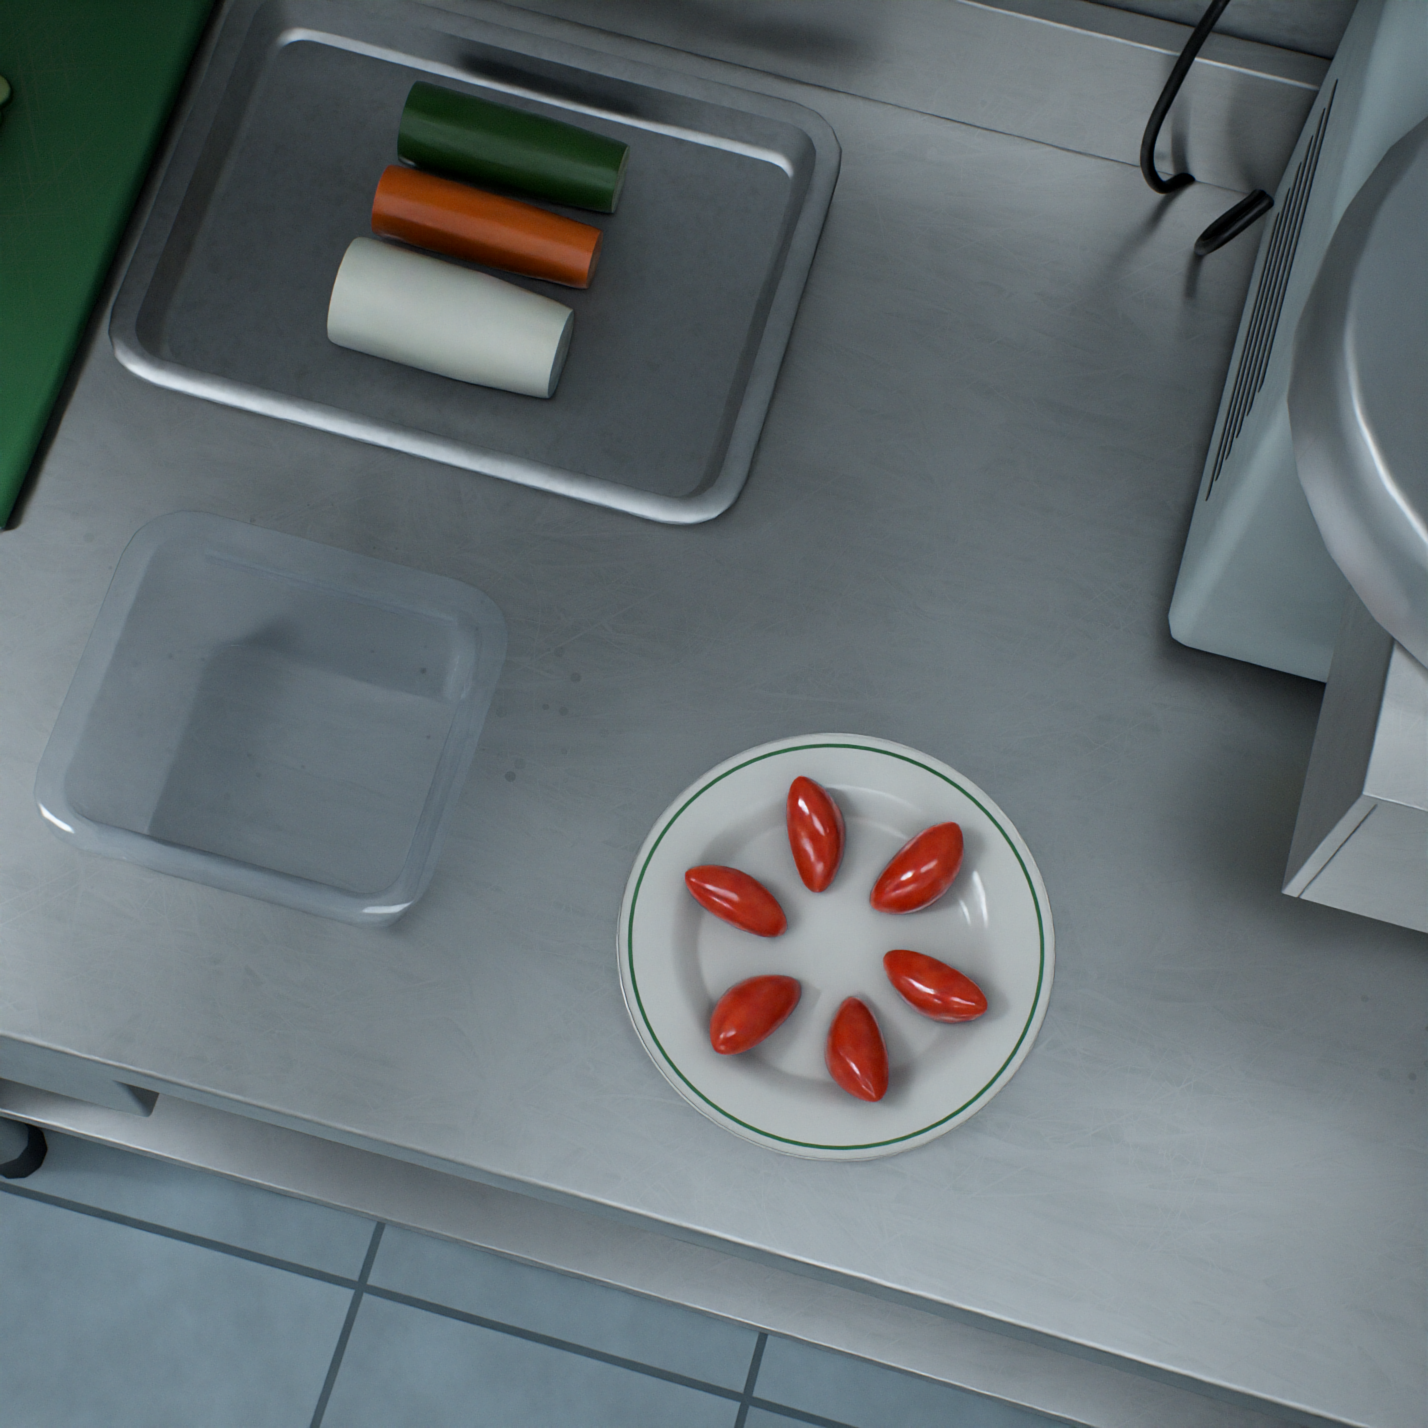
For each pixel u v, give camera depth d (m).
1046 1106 1.209
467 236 1.314
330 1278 2.014
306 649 1.274
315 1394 1.986
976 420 1.323
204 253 1.341
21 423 1.293
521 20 1.393
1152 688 1.277
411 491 1.303
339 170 1.359
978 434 1.320
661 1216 1.189
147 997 1.216
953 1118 1.187
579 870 1.241
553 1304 2.011
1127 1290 1.183
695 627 1.282
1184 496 1.311
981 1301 1.179
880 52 1.341
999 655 1.281
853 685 1.274
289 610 1.281
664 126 1.370
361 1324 2.003
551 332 1.279
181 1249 2.019
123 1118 1.855
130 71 1.359
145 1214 2.027
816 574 1.293
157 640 1.274
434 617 1.281
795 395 1.325
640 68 1.356
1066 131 1.360
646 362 1.327
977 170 1.370
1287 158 1.330
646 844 1.226
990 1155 1.201
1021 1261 1.186
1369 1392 1.171
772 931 1.213
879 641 1.282
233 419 1.313
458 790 1.252
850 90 1.379
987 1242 1.188
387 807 1.249
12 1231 2.021
